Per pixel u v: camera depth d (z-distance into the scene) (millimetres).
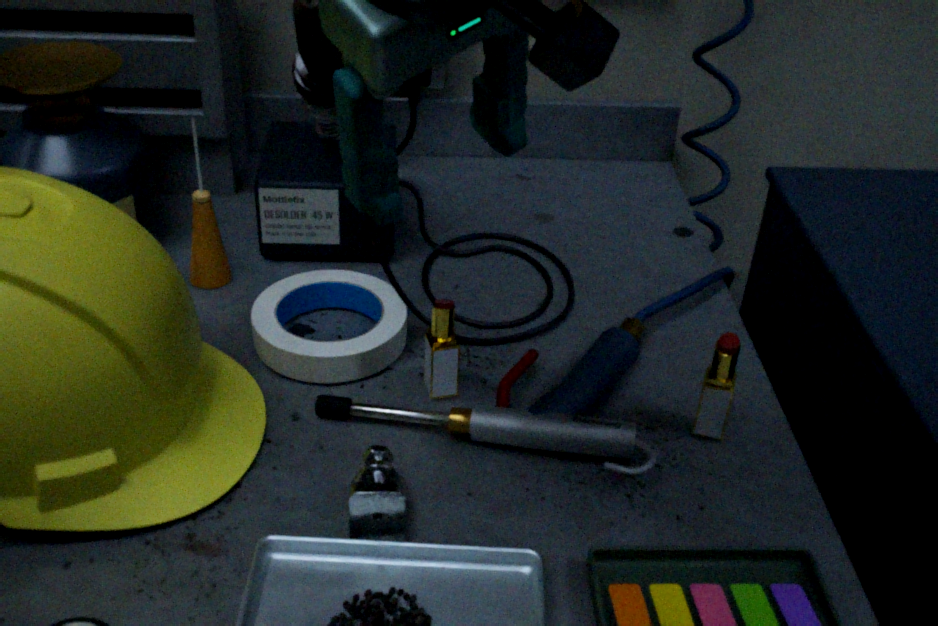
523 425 667
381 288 785
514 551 589
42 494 578
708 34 1017
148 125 894
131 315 577
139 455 613
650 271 872
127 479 610
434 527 622
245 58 1013
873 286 804
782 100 1060
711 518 638
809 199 919
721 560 603
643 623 557
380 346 727
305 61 746
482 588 580
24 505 583
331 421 697
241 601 570
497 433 670
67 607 561
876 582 738
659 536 624
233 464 647
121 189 803
